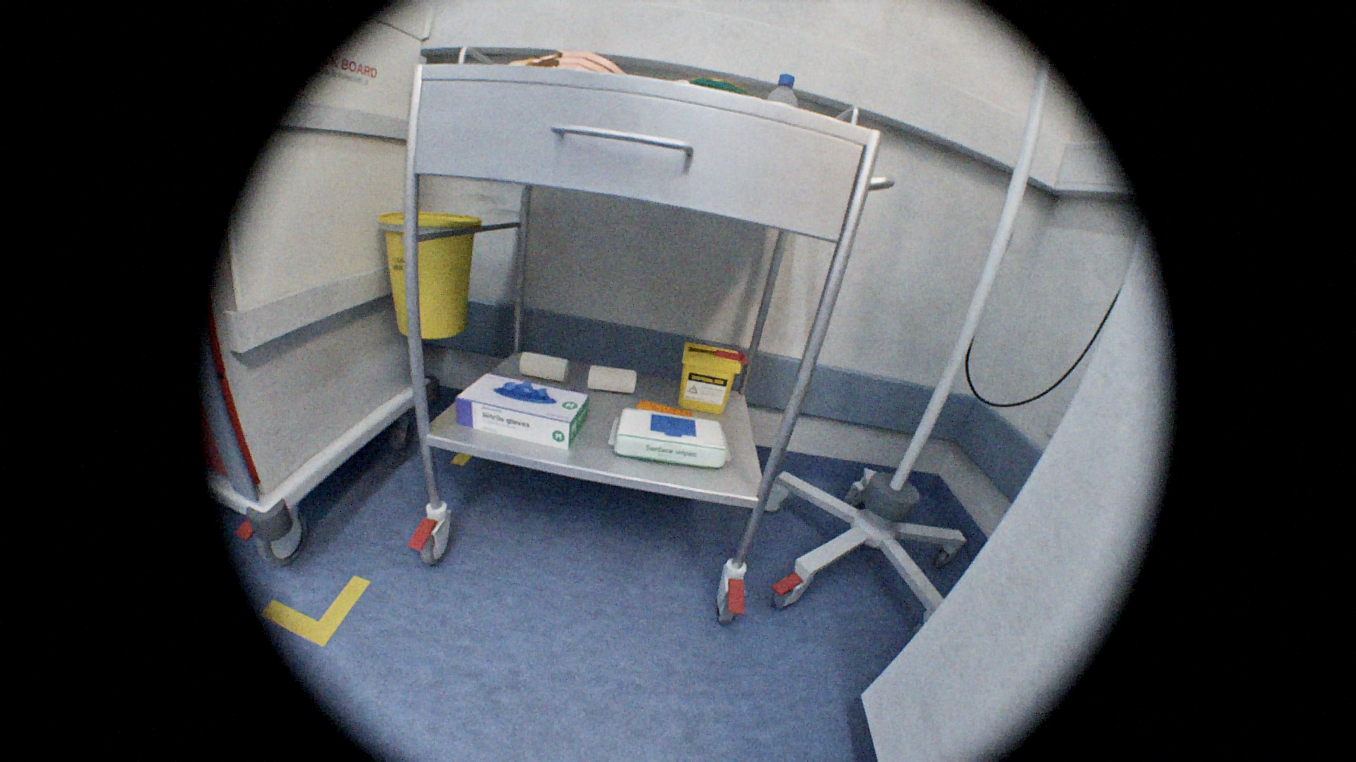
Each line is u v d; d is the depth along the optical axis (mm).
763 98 843
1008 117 759
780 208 478
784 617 795
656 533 959
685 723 567
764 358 1089
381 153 632
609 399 895
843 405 1140
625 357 1101
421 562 729
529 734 501
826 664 702
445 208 962
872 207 935
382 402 845
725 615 721
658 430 713
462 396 680
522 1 702
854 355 1101
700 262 1012
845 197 468
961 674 374
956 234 947
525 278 1040
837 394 1127
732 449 803
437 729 465
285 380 551
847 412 1149
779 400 1140
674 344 1081
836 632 774
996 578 373
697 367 870
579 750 497
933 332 1063
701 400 907
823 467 1257
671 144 418
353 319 703
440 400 1203
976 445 1080
